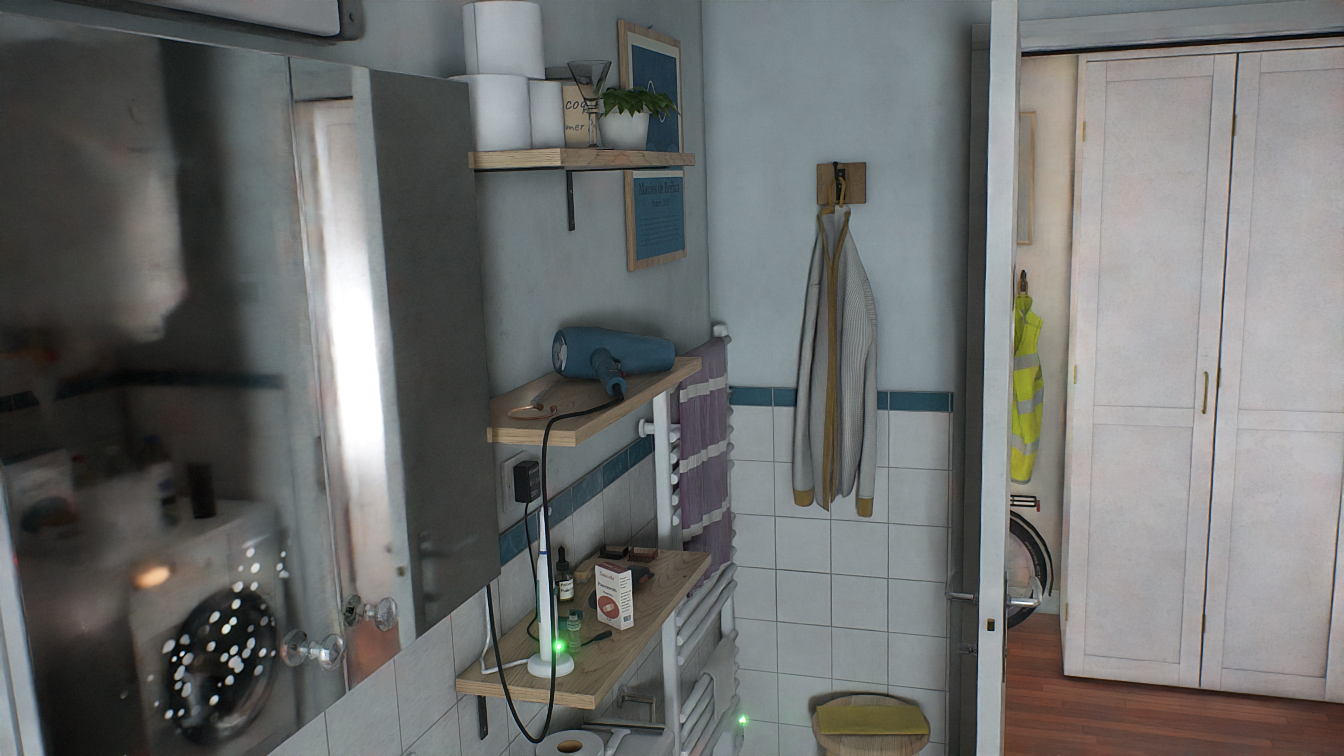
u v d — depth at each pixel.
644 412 2.377
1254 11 2.337
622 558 2.060
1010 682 3.840
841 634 2.903
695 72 2.674
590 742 1.768
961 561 2.774
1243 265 3.440
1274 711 3.577
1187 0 2.384
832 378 2.603
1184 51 3.378
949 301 2.661
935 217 2.634
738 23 2.691
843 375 2.631
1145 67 3.419
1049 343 4.233
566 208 1.947
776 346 2.816
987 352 1.816
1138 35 2.416
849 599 2.877
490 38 1.467
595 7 2.052
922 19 2.558
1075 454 3.706
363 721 1.366
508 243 1.732
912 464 2.757
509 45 1.469
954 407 2.706
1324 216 3.351
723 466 2.553
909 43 2.577
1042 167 4.121
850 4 2.602
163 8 1.008
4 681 0.740
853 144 2.661
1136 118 3.459
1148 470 3.649
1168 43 2.448
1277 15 2.325
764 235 2.771
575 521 2.002
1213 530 3.616
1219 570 3.634
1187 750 3.358
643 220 2.293
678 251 2.531
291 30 1.183
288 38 1.186
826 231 2.647
